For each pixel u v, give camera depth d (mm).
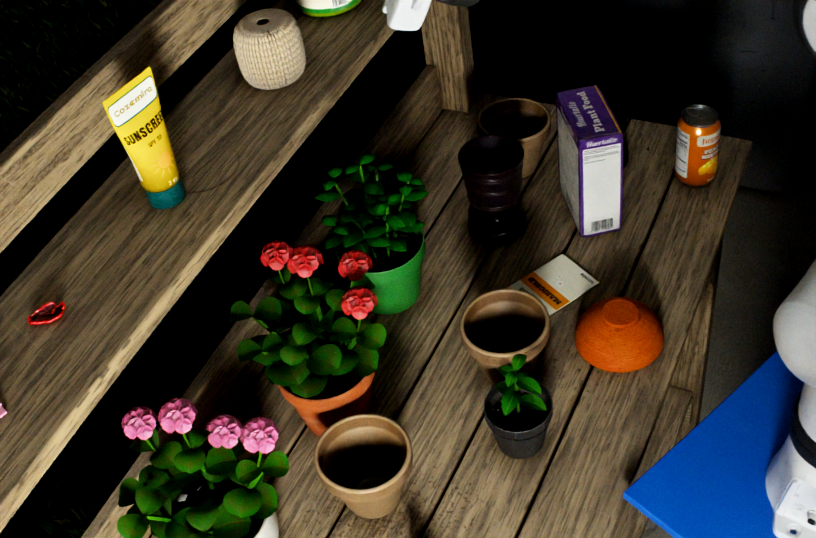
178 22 1089
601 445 1274
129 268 964
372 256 1432
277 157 1058
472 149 1511
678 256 1485
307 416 1289
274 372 1225
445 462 1285
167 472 1112
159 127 976
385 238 1365
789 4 2290
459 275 1511
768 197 2777
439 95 1779
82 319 924
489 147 1519
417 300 1486
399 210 1385
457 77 1741
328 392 1272
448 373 1385
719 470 1195
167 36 1078
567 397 1332
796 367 887
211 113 1128
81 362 886
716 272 1815
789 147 2610
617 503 1212
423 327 1448
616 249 1510
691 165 1547
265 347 1230
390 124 1639
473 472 1269
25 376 882
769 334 2442
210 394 1322
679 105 2666
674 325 1395
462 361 1397
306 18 1247
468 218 1577
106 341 900
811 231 2666
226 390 1356
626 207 1571
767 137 2617
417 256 1404
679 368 2019
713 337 2458
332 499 1265
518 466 1267
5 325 931
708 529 1142
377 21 1220
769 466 1181
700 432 1237
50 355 896
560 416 1313
